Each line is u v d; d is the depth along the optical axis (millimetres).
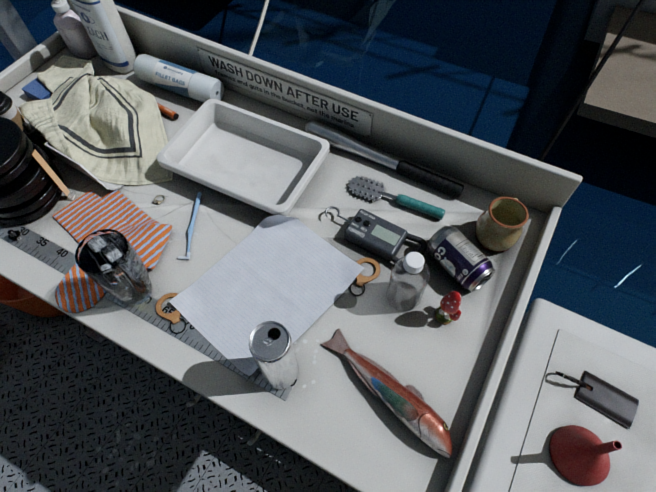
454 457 683
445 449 661
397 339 775
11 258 864
